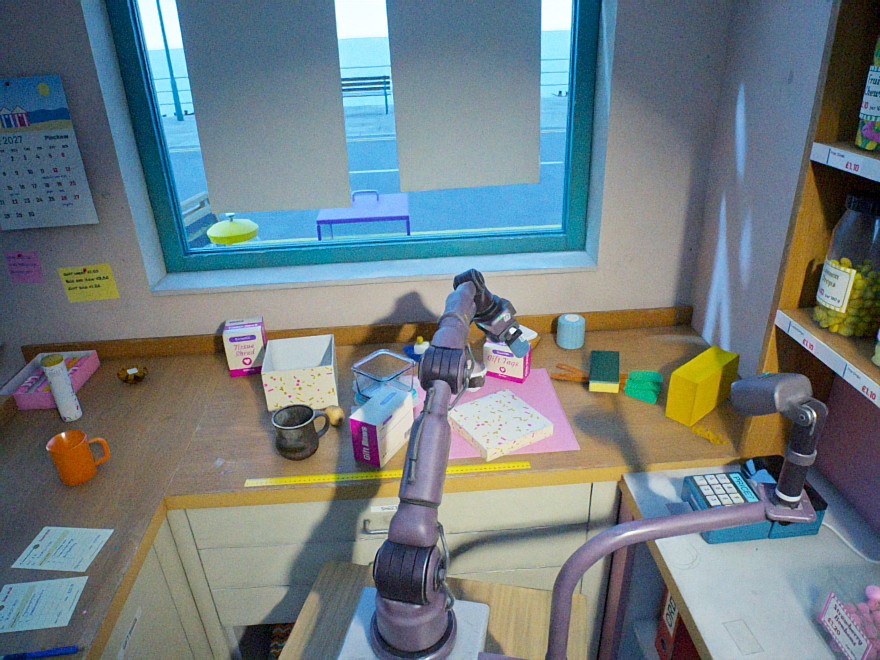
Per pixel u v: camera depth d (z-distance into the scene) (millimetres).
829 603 879
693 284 1818
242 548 1331
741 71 1472
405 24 1615
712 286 1701
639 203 1706
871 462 1099
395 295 1787
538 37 1649
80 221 1610
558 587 744
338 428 1432
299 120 1709
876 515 1091
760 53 1385
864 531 1097
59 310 1743
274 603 1414
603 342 1768
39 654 899
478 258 1856
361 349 1785
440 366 934
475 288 1189
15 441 1423
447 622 874
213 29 1591
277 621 1443
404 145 1757
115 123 1560
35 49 1437
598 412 1451
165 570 1253
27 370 1666
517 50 1661
